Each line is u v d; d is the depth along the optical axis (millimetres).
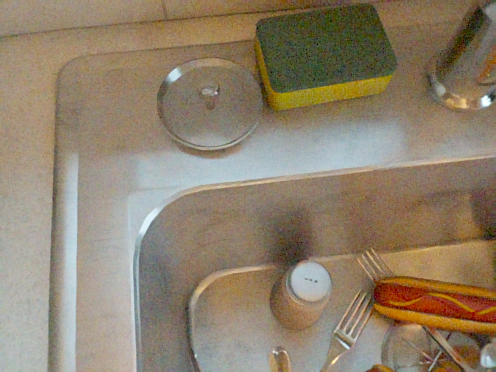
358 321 479
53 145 344
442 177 368
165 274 391
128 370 280
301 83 329
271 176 334
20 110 355
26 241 314
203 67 367
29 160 338
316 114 356
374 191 375
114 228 316
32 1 355
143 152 340
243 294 500
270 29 347
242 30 391
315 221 418
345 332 470
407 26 391
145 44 383
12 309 296
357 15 353
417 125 353
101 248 310
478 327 449
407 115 357
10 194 328
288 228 425
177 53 375
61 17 374
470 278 511
